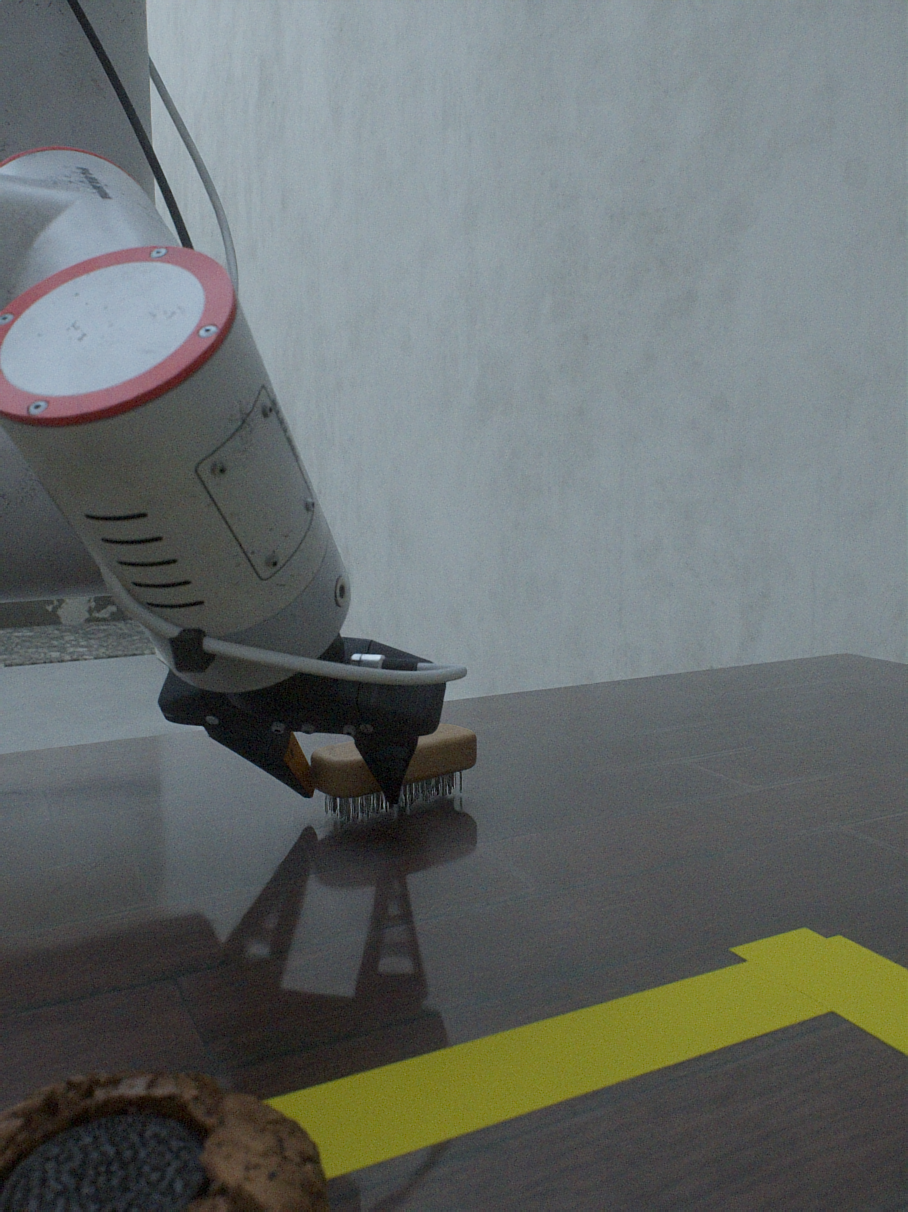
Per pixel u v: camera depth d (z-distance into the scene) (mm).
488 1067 294
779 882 427
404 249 2491
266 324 3496
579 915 396
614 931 382
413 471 2530
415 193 2418
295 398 3280
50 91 508
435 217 2335
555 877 434
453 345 2299
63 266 327
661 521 1690
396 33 2451
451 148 2246
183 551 312
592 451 1851
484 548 2233
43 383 279
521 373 2049
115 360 279
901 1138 262
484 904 407
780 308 1429
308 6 2951
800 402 1408
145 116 547
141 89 542
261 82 3372
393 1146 260
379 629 2789
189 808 529
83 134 515
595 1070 292
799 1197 240
